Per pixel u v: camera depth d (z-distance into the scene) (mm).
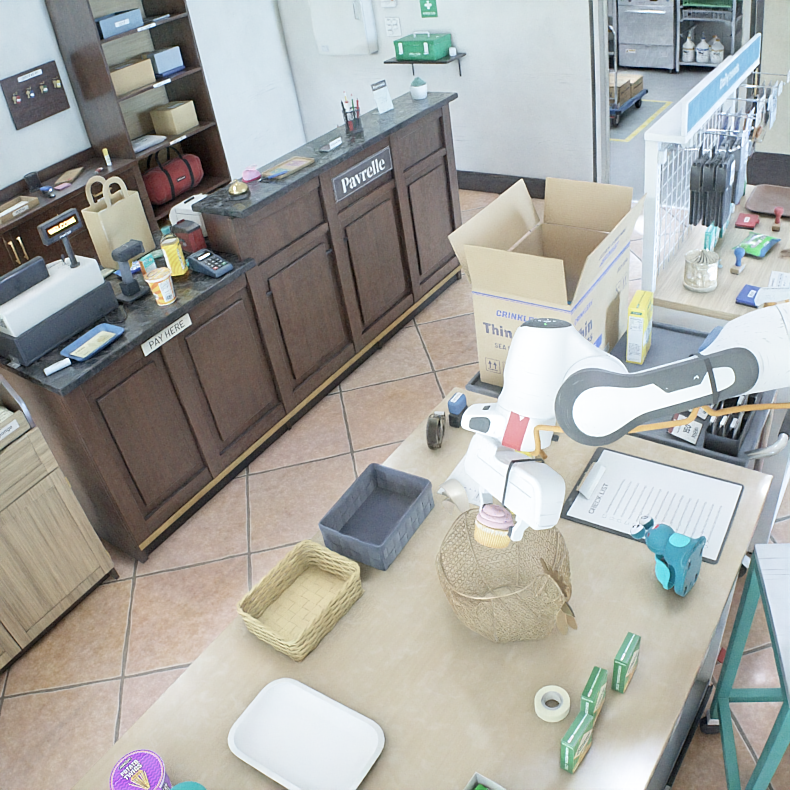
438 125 3618
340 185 3100
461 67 4773
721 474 1476
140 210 2879
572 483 1521
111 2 4180
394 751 1101
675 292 2071
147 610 2552
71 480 2686
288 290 3007
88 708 2238
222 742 1147
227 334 2786
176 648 2402
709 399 898
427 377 3473
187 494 2803
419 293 3809
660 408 906
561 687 1151
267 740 1139
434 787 1045
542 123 4683
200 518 2906
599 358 994
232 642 1311
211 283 2628
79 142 4296
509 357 1031
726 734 1701
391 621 1306
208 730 1168
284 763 1103
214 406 2820
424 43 4555
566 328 997
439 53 4603
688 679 1124
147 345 2470
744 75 2187
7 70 3787
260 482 3034
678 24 7001
